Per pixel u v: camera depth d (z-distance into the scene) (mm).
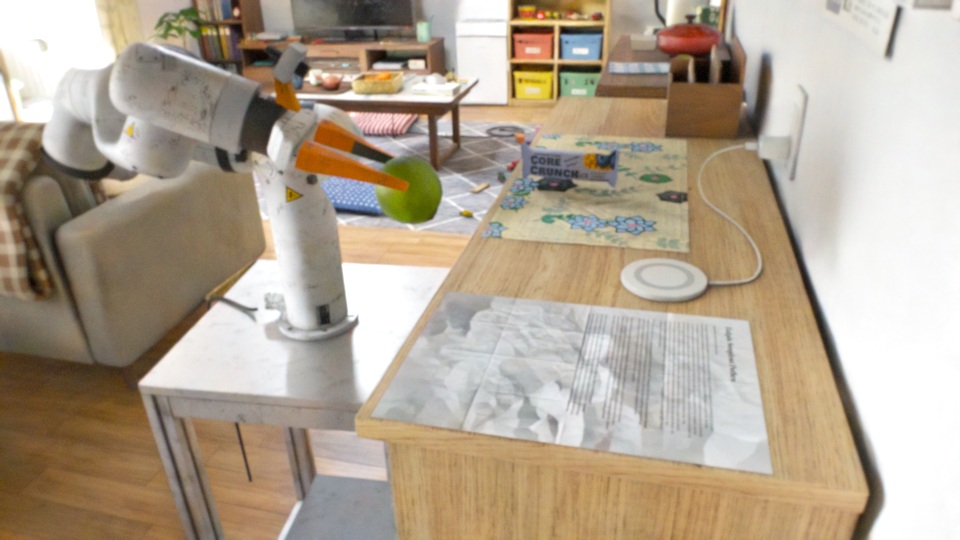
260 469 1836
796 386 640
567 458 579
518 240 948
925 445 464
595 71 5224
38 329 2075
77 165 920
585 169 1106
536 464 591
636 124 1448
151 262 2103
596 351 701
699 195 1077
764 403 620
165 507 1722
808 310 761
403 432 613
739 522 573
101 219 1926
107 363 2056
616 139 1352
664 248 907
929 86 514
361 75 3988
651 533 602
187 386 957
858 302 645
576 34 5137
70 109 897
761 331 726
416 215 731
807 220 891
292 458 1487
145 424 2015
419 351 711
